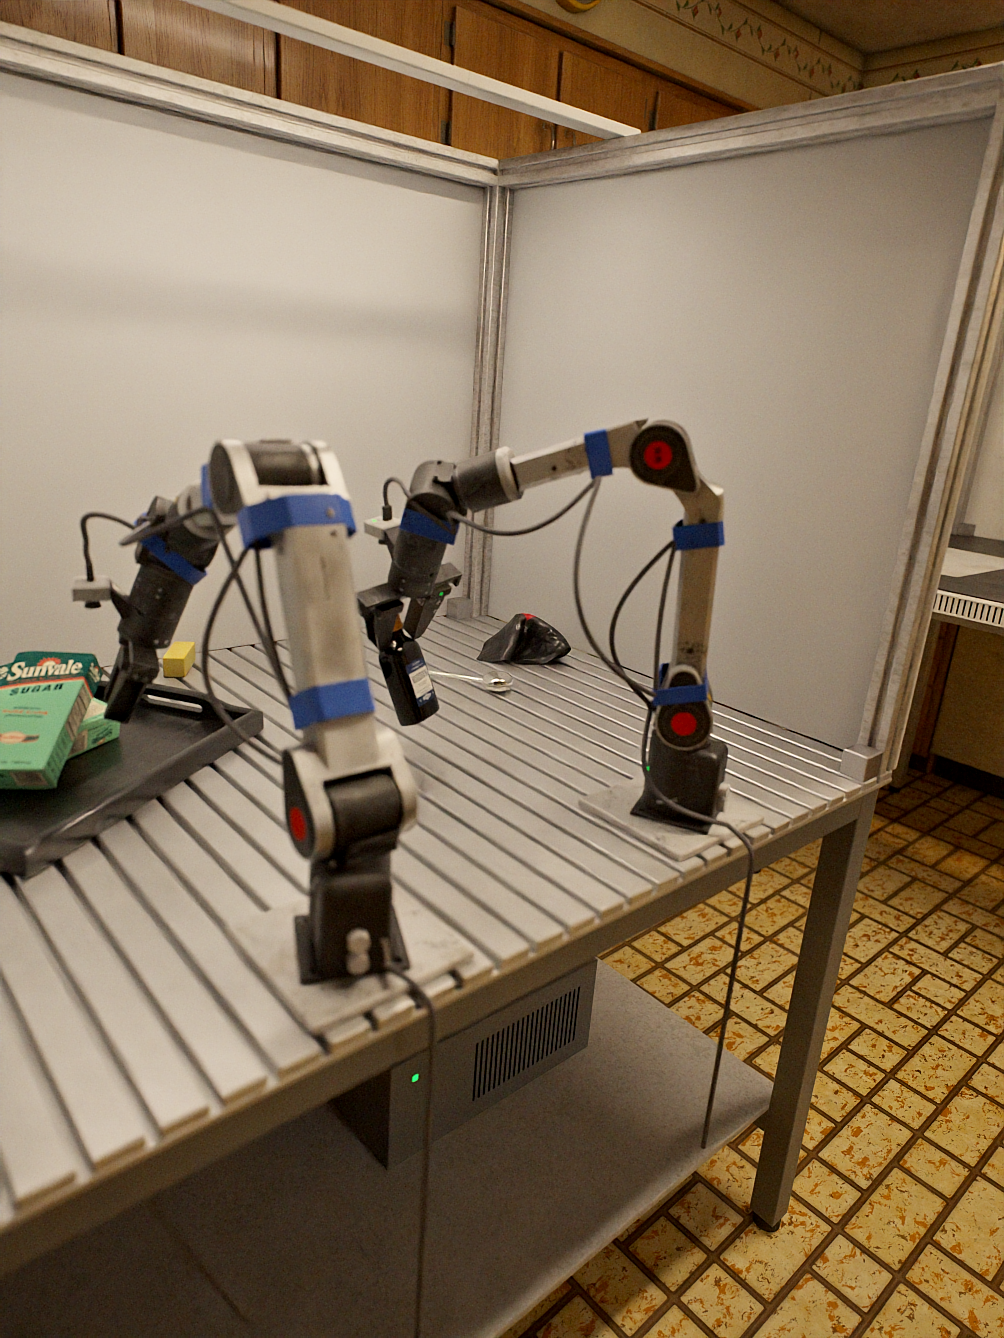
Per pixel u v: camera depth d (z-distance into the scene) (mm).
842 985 2063
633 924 905
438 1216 1178
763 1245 1430
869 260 1129
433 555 1009
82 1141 566
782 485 1270
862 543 1194
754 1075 1456
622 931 895
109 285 1237
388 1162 1232
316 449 746
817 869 1264
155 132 1222
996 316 1023
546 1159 1273
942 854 2692
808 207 1178
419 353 1589
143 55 1701
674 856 940
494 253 1586
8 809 935
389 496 1633
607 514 1532
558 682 1457
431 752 1171
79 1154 569
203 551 927
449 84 1152
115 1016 669
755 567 1325
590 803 1029
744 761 1201
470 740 1205
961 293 1018
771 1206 1431
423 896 846
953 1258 1435
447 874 885
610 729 1277
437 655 1559
